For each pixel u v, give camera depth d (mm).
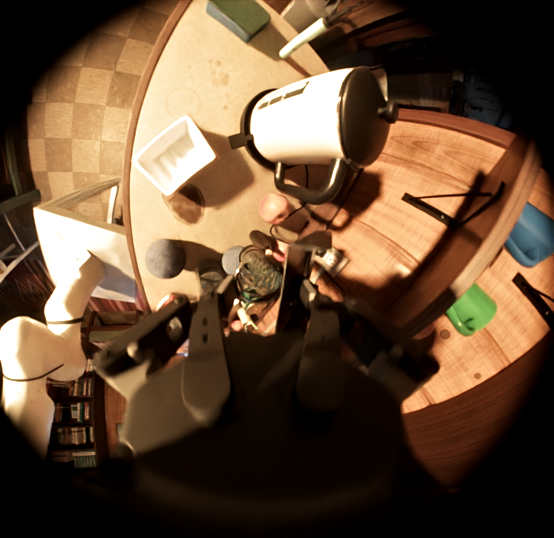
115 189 459
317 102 69
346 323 66
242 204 300
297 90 74
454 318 72
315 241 75
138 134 102
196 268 340
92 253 239
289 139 130
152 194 184
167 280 334
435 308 74
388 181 232
